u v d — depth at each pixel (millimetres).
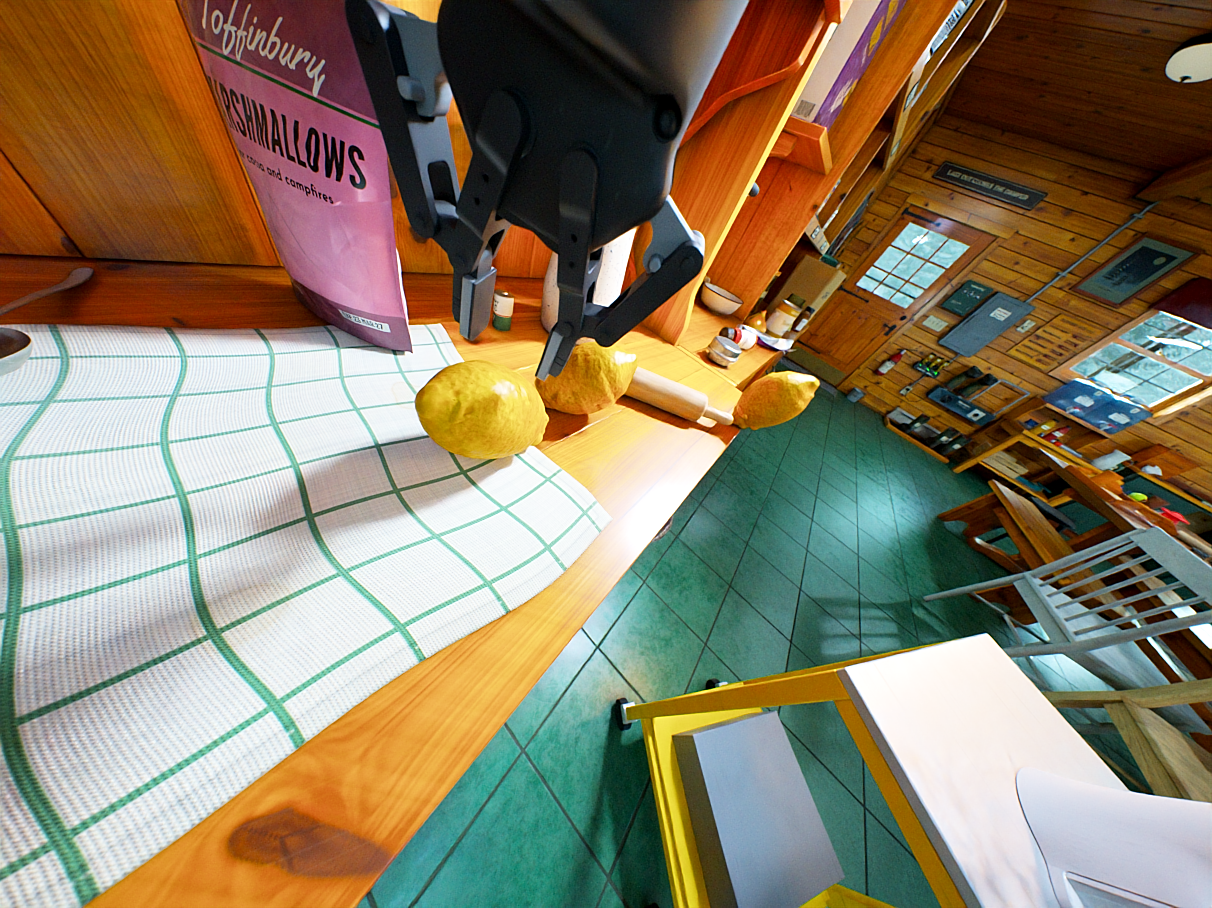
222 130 258
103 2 198
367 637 147
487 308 165
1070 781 303
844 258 3878
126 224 253
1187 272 2596
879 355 4025
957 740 327
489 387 180
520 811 679
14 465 146
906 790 284
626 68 69
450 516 203
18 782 95
